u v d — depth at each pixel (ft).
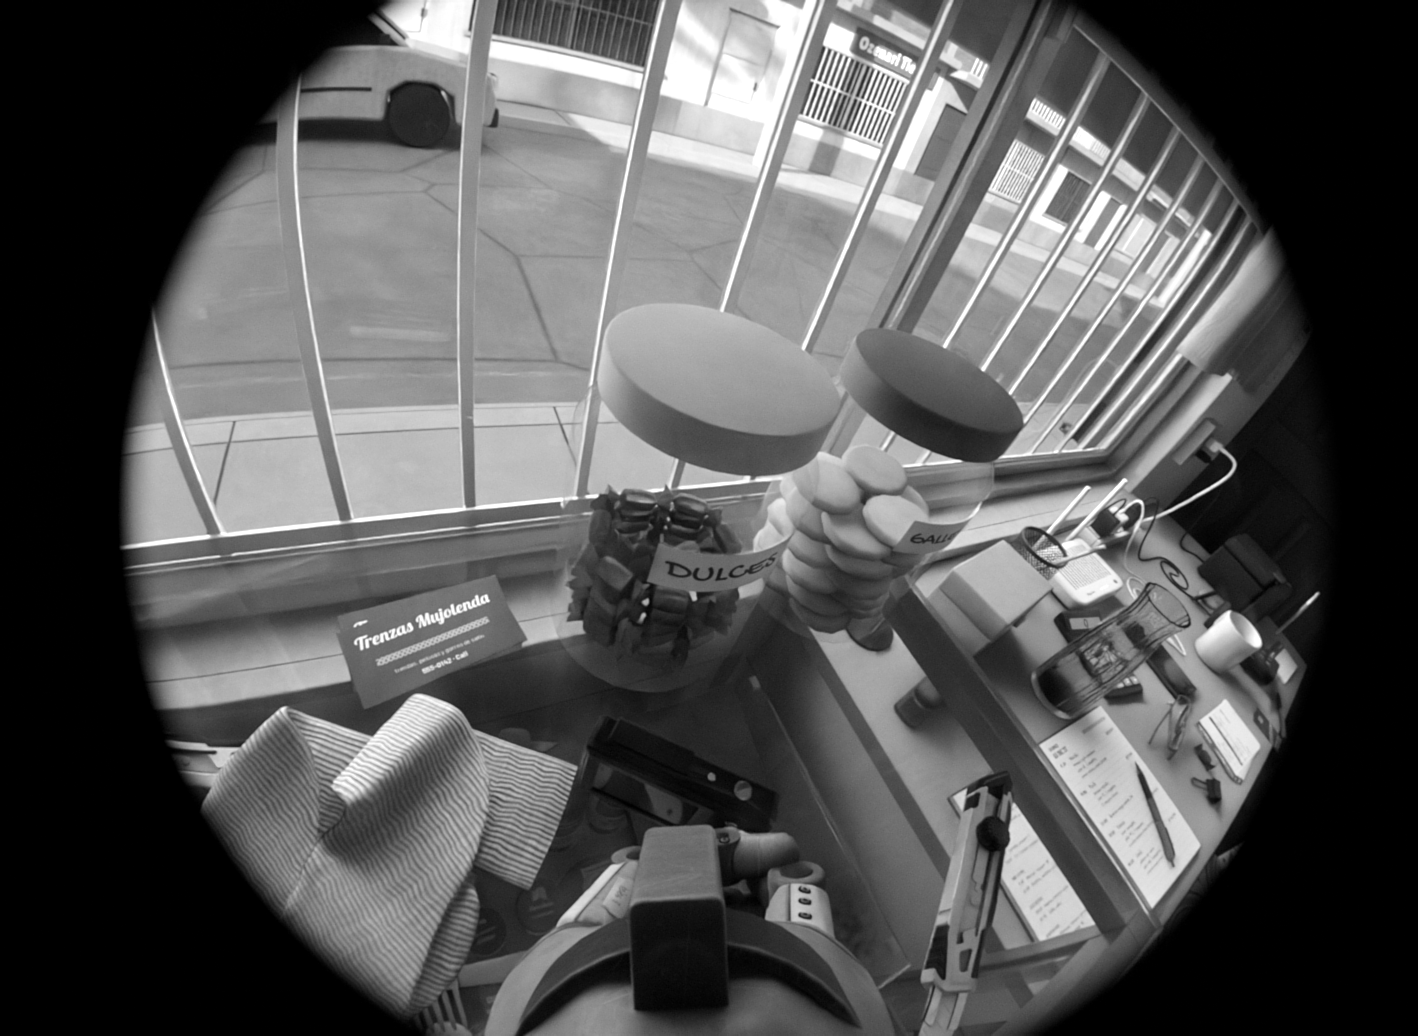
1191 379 3.425
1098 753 2.049
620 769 0.750
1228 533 4.673
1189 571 3.542
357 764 0.701
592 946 0.272
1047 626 2.588
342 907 0.579
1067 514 2.720
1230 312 2.422
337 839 0.640
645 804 0.818
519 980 0.288
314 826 0.654
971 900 0.862
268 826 0.631
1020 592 2.183
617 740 0.761
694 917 0.238
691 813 0.785
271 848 0.617
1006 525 3.014
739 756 1.852
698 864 0.277
